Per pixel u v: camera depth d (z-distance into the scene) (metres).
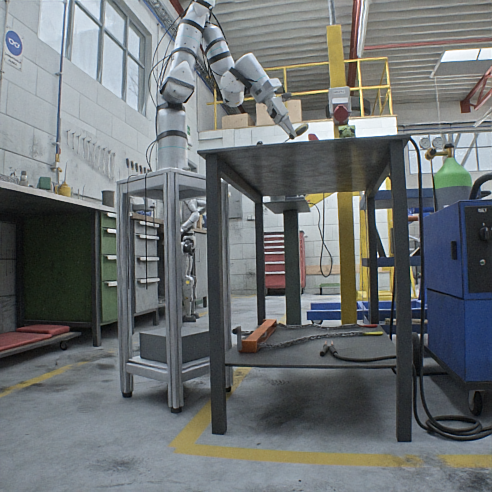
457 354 1.246
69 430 1.223
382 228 6.345
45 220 2.757
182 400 1.409
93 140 3.801
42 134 3.098
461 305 1.207
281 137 6.787
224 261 1.645
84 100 3.684
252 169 1.472
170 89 1.550
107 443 1.136
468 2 5.957
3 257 2.666
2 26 2.644
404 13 6.435
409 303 1.098
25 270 2.778
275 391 1.618
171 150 1.601
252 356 1.334
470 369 1.165
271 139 6.824
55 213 2.723
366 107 6.974
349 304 2.017
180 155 1.614
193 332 1.588
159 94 1.650
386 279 6.292
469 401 1.233
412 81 9.015
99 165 3.845
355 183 1.778
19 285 2.736
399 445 1.064
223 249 1.646
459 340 1.227
